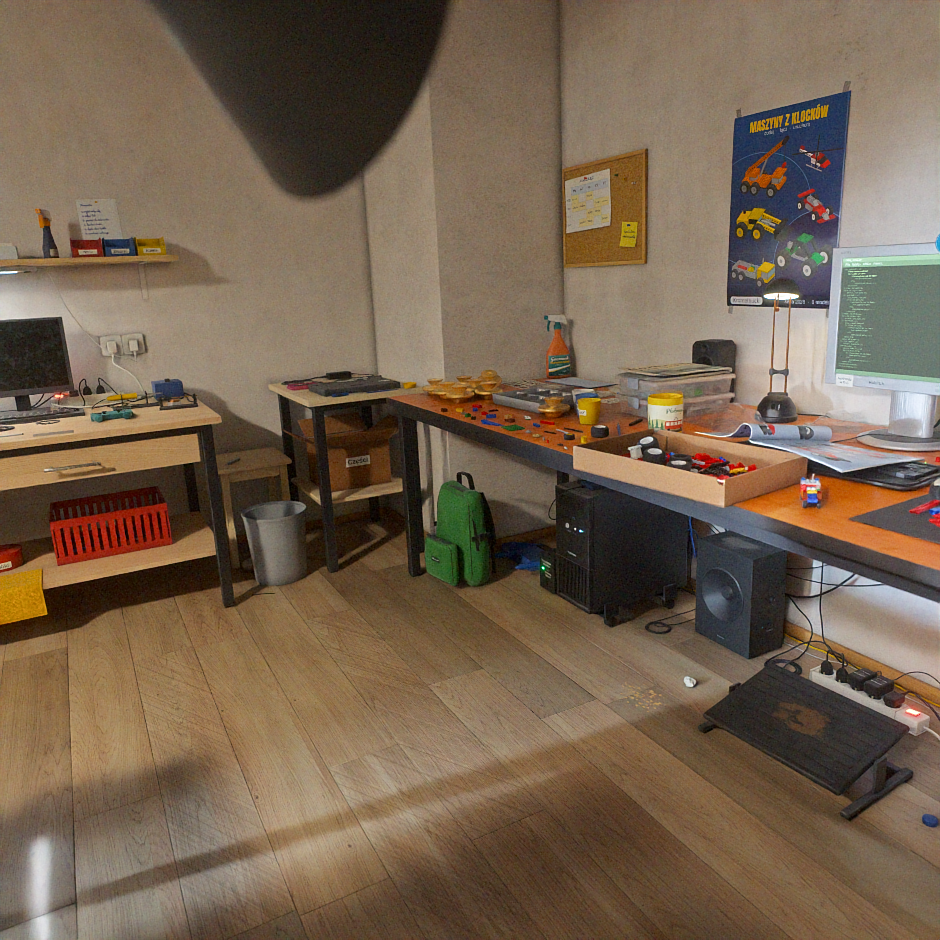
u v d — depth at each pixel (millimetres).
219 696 2275
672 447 1866
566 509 2560
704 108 2477
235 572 3251
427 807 1757
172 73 3114
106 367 3206
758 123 2301
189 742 2052
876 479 1524
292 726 2103
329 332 3630
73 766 1972
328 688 2291
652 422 2055
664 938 1387
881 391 2086
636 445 1880
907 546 1208
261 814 1760
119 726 2142
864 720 1816
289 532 3045
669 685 2220
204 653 2546
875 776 1699
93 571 2723
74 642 2670
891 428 1894
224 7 329
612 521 2505
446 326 3080
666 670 2303
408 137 3075
